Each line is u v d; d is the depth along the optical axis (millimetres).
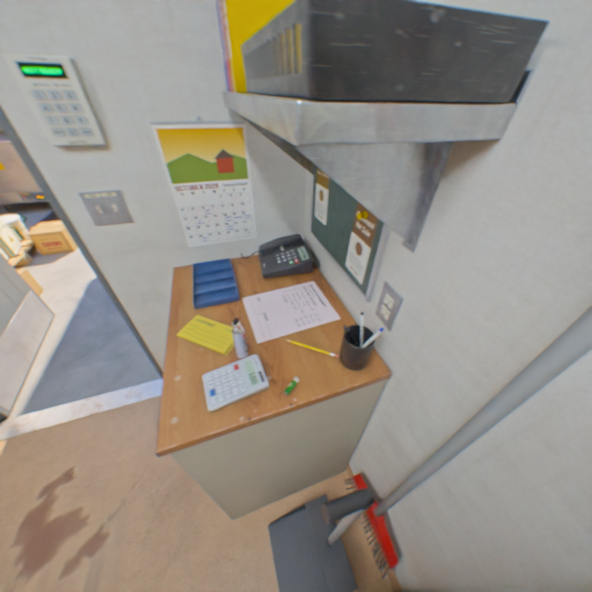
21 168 3277
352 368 648
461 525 526
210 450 583
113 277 977
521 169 303
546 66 264
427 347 518
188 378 627
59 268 2542
